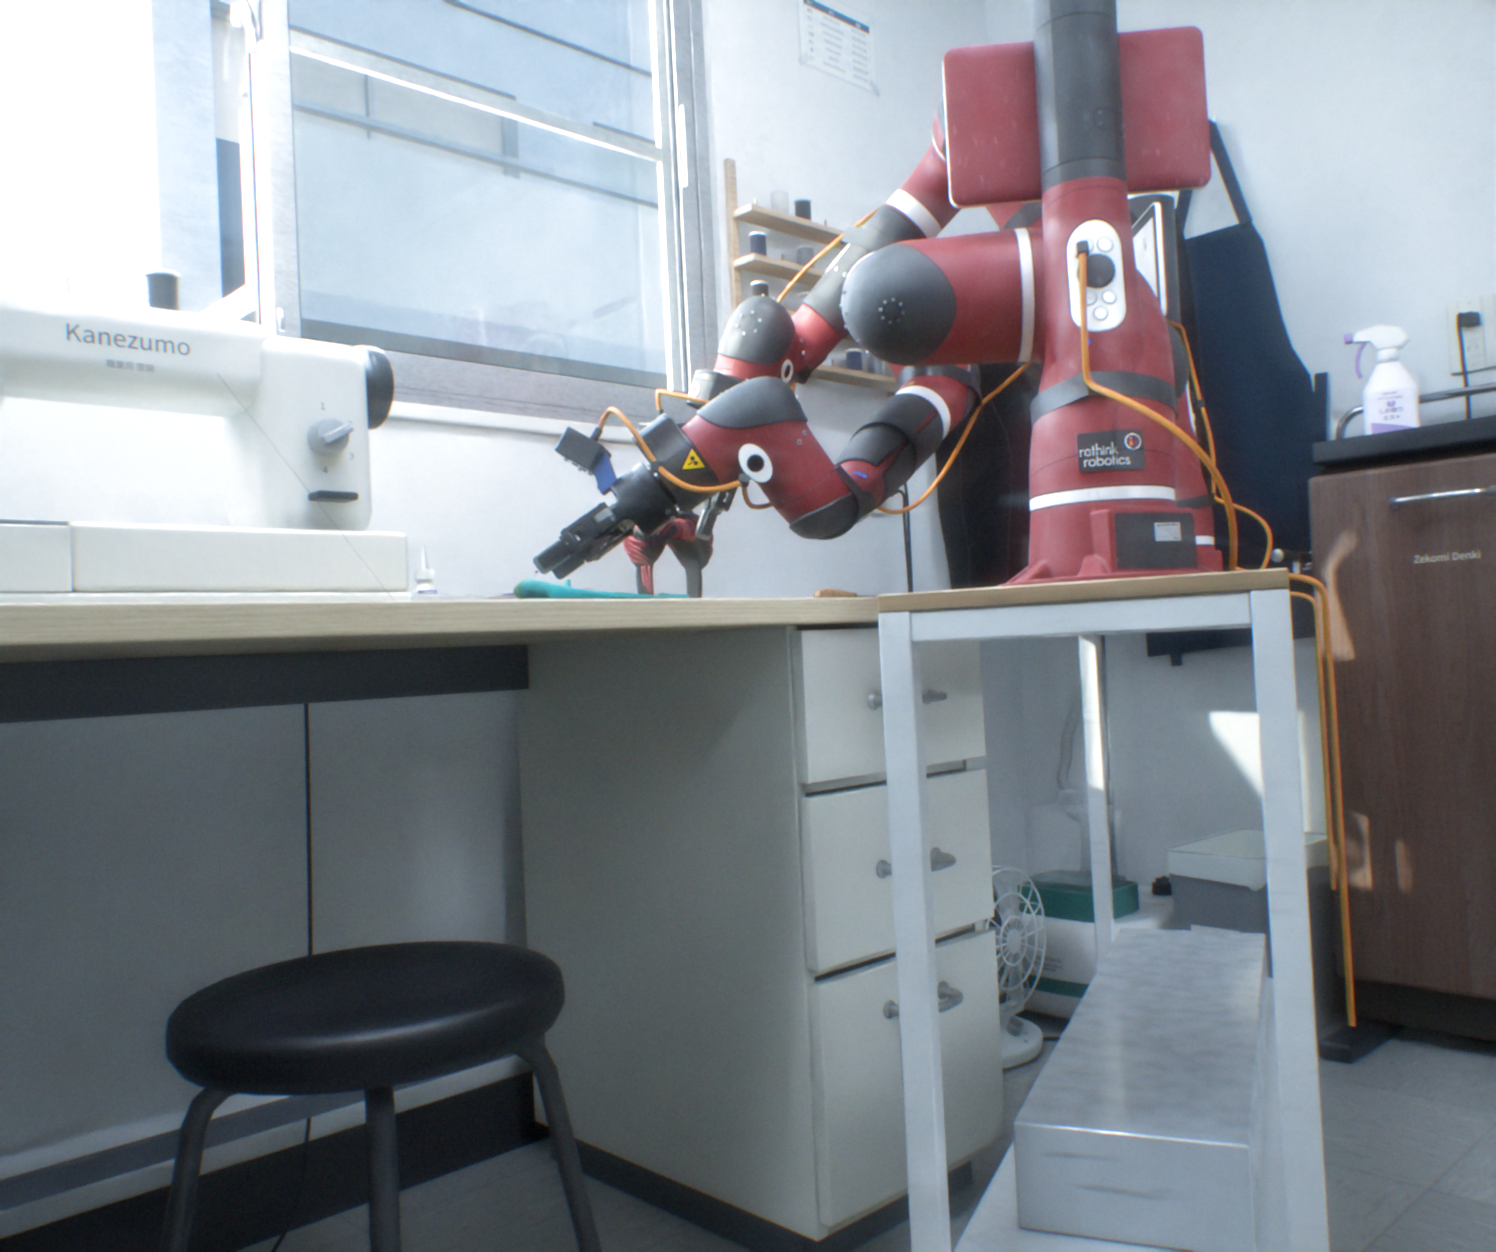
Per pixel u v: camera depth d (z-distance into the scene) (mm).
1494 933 1899
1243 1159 1088
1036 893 2151
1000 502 2398
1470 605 1914
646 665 1563
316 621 966
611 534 1388
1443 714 1945
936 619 1044
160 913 1490
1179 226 2135
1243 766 2389
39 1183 1308
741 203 2224
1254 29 2343
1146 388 1157
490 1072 1787
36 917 1400
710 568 2128
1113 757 2591
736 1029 1455
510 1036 936
